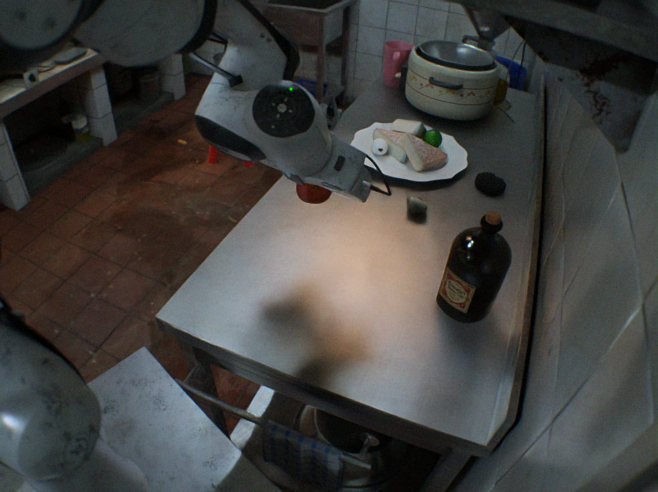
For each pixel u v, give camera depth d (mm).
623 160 467
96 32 335
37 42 217
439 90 1345
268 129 515
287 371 727
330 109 690
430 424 664
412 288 877
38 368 321
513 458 546
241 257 920
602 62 413
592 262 499
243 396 1552
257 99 518
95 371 1574
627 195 428
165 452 644
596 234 513
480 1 351
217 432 678
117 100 3186
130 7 328
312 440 729
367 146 1246
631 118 432
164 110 3186
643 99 414
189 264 2027
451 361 753
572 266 590
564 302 576
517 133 1409
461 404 690
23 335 354
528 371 652
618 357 336
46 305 1787
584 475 311
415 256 946
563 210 759
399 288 876
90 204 2325
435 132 1236
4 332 342
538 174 1052
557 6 326
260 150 578
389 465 1103
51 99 2738
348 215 1038
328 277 890
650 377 269
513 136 1390
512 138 1379
